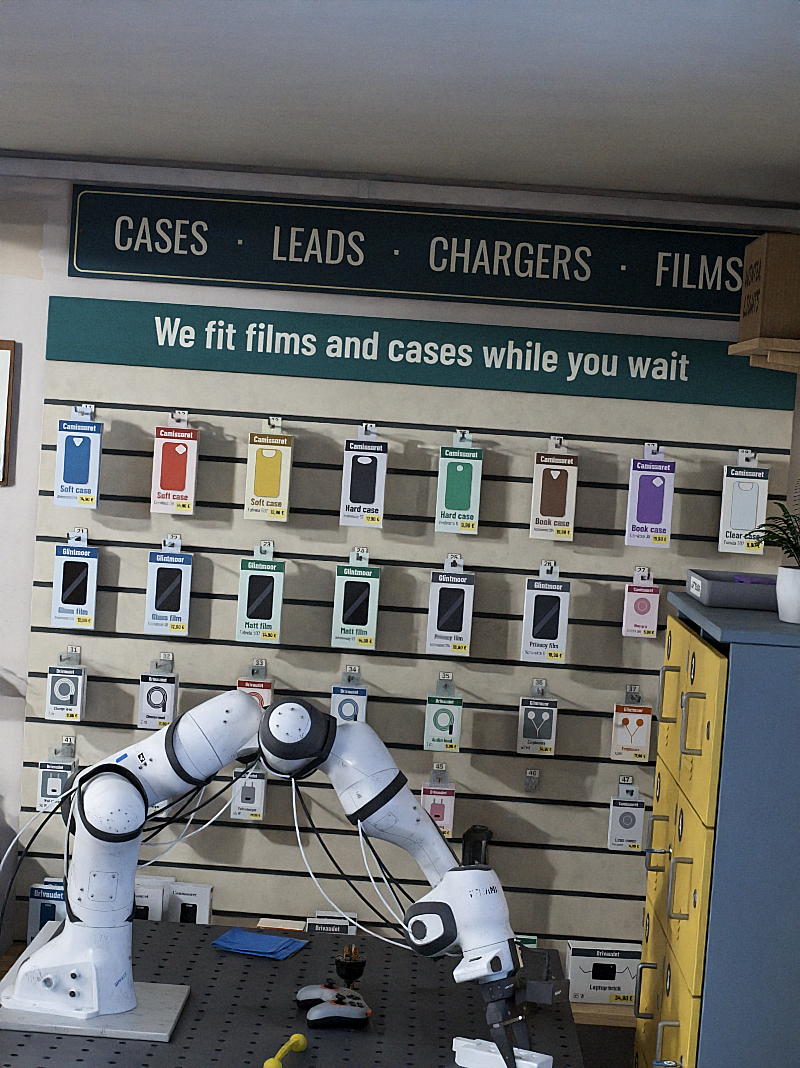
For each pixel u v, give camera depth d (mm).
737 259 4486
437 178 4506
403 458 4516
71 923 3399
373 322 4494
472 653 4536
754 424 4498
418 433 4513
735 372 4485
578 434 4508
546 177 4354
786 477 4503
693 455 4504
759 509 4440
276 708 3382
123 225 4506
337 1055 3295
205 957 3830
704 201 4497
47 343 4509
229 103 3603
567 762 4545
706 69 2953
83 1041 3274
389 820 3387
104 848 3332
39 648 4553
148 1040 3301
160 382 4517
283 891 4572
